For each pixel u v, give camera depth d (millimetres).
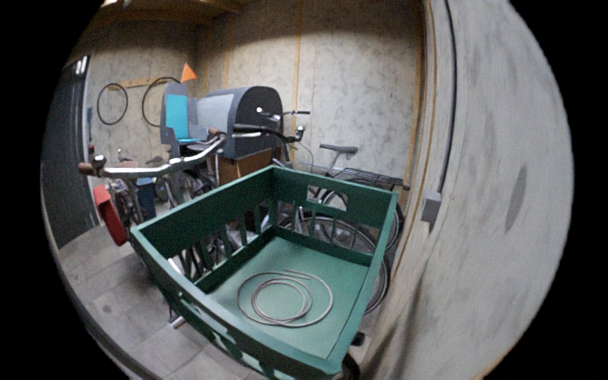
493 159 193
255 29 1894
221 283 459
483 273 151
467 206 274
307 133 1993
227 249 485
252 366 235
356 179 1513
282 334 346
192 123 1604
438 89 735
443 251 347
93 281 812
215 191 428
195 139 1525
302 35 1715
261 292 453
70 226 1023
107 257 1174
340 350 141
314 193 1704
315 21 1616
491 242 157
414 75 1421
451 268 267
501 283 103
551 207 53
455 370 82
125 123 1734
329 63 1702
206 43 2242
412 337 296
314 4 1554
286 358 139
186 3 1432
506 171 151
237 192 488
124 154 1809
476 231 212
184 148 1386
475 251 196
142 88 1818
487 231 176
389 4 1276
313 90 1844
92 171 305
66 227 932
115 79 1403
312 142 1996
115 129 1617
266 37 1873
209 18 2044
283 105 2019
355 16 1452
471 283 172
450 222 355
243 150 1622
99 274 934
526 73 79
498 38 119
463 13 227
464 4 197
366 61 1560
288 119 2039
